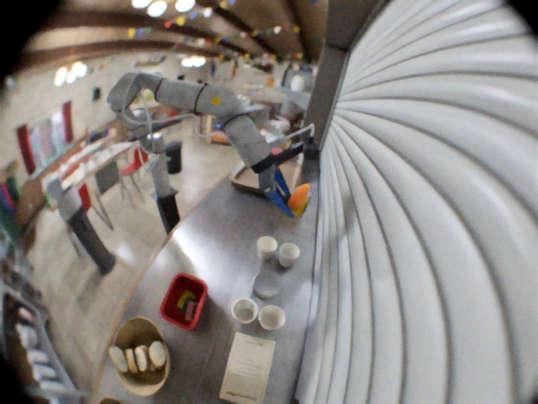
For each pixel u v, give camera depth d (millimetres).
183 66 4320
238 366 280
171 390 158
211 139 3688
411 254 143
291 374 286
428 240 121
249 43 3514
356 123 477
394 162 218
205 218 629
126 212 1539
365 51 380
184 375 212
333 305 307
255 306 372
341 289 300
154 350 209
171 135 4059
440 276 92
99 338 397
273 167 409
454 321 53
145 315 291
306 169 1180
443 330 61
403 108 183
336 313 285
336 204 526
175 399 140
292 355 330
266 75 6336
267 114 5873
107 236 1177
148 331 256
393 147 231
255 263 533
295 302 456
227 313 387
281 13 1348
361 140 398
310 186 995
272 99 7249
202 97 242
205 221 618
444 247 95
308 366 266
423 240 133
